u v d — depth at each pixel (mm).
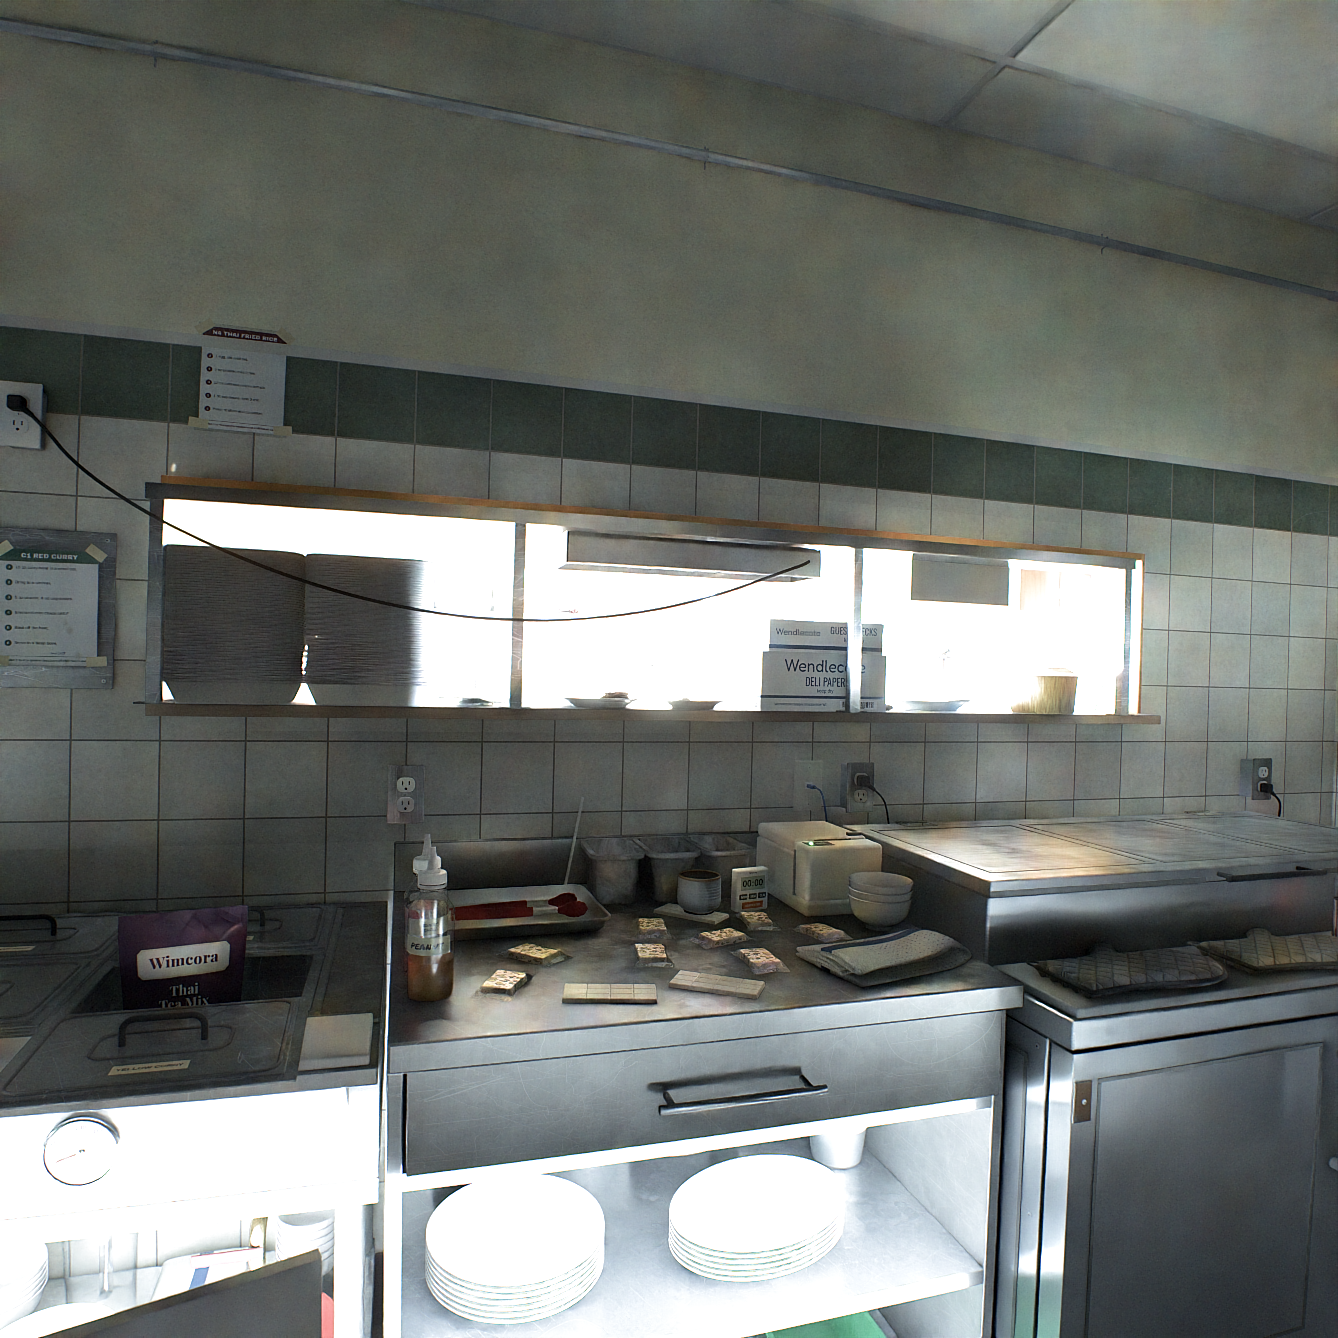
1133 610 2309
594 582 3995
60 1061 970
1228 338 2372
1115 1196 1253
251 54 1650
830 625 1956
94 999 1226
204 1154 1109
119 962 1226
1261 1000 1331
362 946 1457
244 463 1660
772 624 1920
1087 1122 1235
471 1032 1082
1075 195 2216
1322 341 2479
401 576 1658
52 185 1557
